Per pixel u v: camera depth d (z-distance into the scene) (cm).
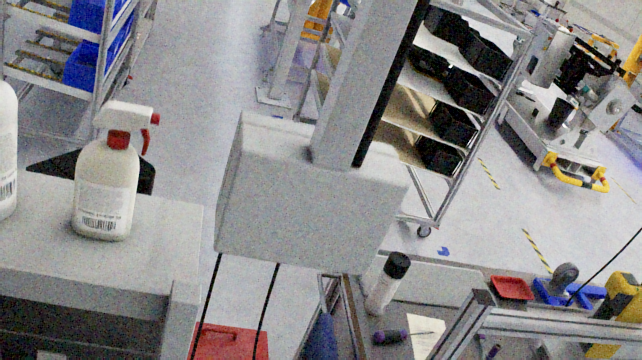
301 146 58.1
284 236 60.5
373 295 150.9
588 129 522.2
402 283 168.2
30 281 66.5
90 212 75.6
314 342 154.6
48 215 79.1
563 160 540.6
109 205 75.4
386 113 318.4
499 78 305.6
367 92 51.8
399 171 60.8
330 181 57.1
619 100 486.4
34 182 84.0
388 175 59.2
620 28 1393.2
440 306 166.1
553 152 516.3
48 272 70.4
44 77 282.3
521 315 104.8
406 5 47.3
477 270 187.8
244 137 55.7
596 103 488.5
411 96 368.3
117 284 73.2
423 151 346.4
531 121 577.8
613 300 117.0
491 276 185.3
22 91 319.6
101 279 72.9
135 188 76.7
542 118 603.6
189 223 89.3
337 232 61.2
